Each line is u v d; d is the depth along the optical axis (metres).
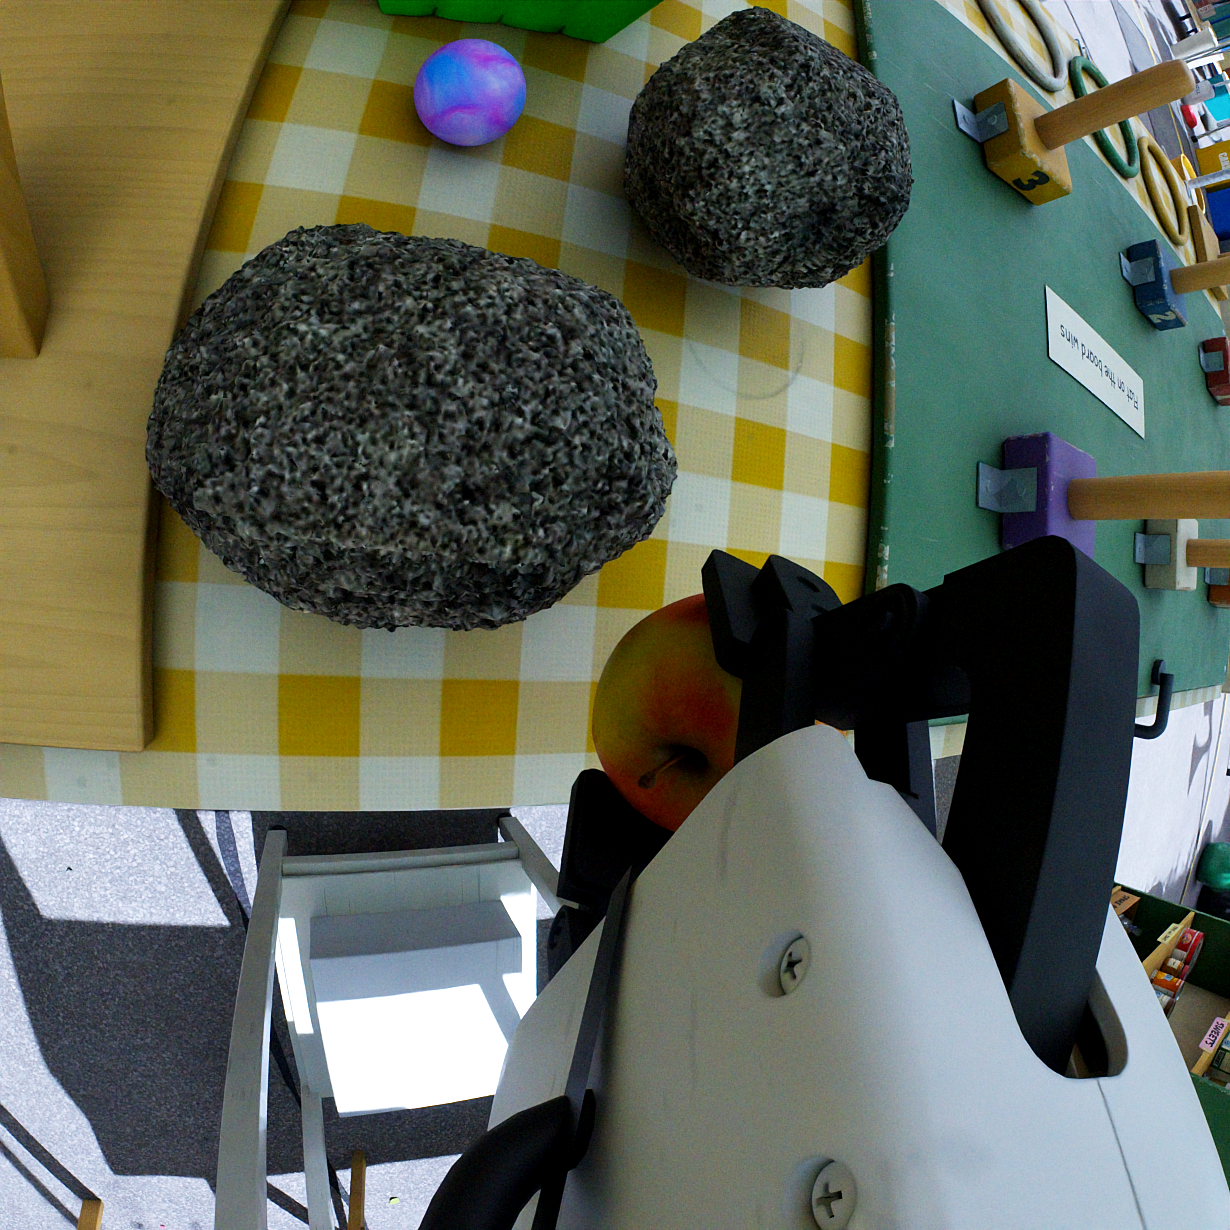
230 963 0.781
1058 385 0.316
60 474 0.125
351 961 0.635
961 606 0.064
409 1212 0.916
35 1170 0.583
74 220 0.116
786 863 0.050
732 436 0.228
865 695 0.081
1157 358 0.404
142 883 0.721
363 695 0.178
